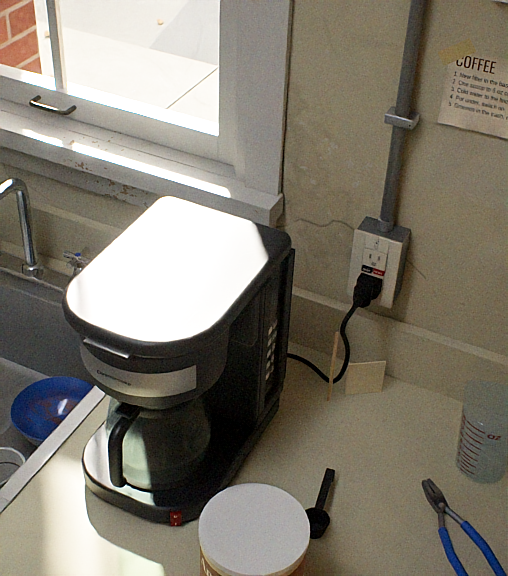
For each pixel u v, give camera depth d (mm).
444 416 1408
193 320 1070
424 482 1292
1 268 1633
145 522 1239
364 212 1344
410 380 1454
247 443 1306
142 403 1106
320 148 1318
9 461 1459
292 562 1041
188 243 1187
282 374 1354
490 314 1343
